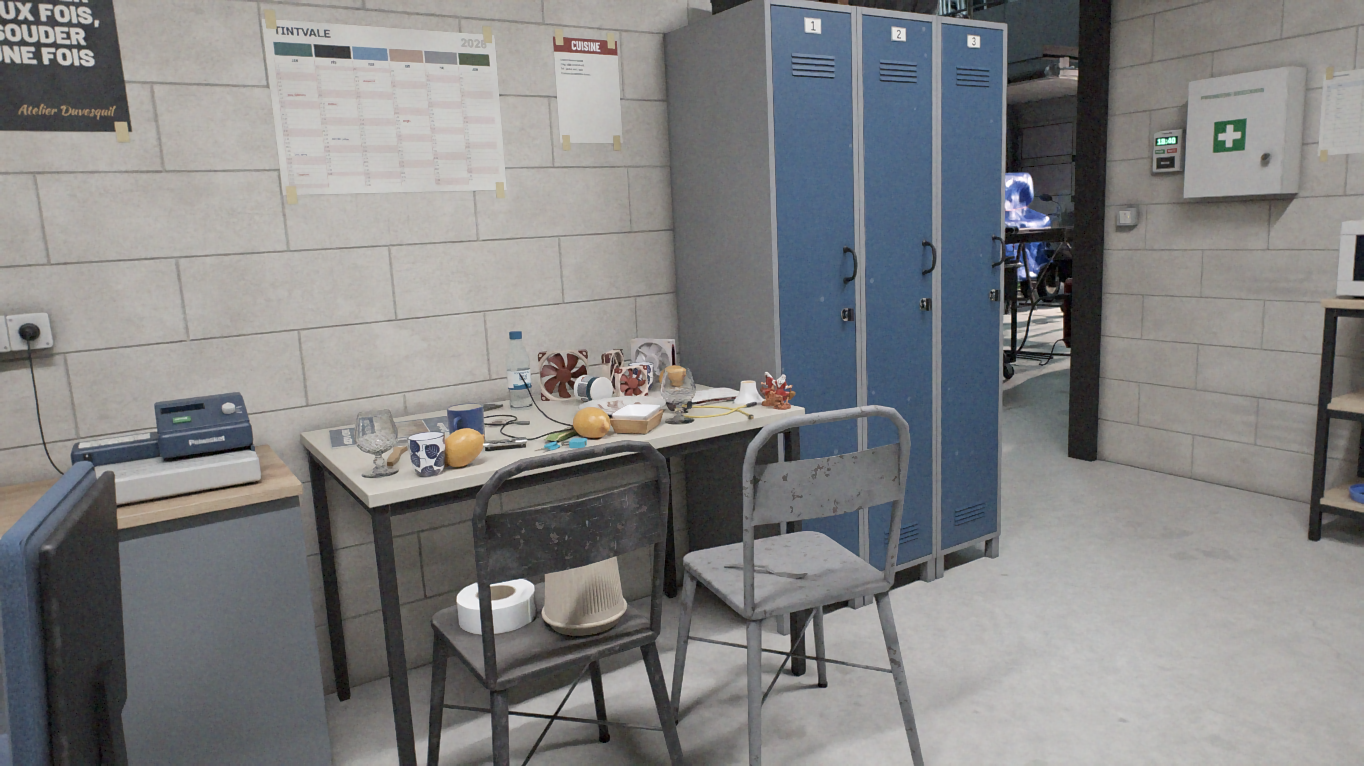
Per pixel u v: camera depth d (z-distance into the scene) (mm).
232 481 1873
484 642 1537
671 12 2763
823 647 2311
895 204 2683
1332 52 3277
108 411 2082
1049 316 9799
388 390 2428
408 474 1845
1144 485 3873
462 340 2525
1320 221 3380
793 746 2096
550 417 2330
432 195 2431
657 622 1722
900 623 2693
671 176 2822
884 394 2753
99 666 1308
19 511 1788
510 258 2573
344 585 2426
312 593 2382
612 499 1587
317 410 2335
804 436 2594
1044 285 10986
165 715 1820
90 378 2056
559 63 2583
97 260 2036
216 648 1857
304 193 2255
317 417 2337
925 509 2918
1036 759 2001
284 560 1910
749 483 1700
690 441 2113
